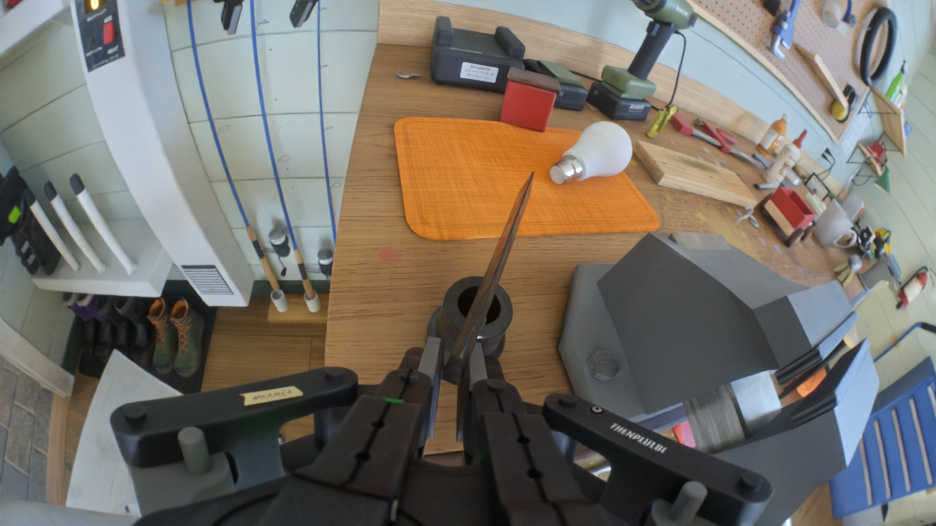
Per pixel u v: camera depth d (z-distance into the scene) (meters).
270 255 0.943
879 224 0.921
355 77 0.573
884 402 0.613
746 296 0.105
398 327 0.185
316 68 0.537
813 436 0.056
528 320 0.205
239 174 0.685
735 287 0.115
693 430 0.138
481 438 0.055
